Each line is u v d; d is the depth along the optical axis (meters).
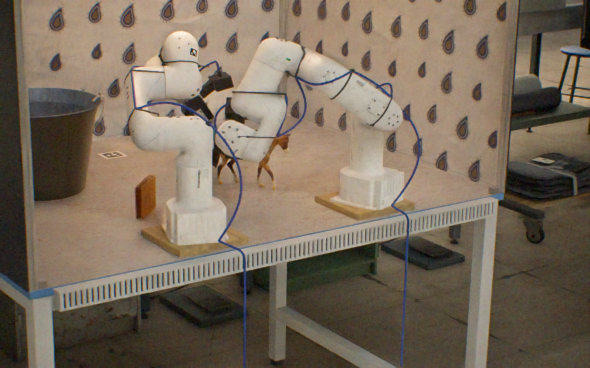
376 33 3.637
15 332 4.271
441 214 3.173
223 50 3.903
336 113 3.860
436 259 5.247
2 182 2.610
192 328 4.602
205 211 2.842
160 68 2.960
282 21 3.973
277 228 3.017
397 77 3.595
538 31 6.390
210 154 2.848
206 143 2.825
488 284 3.400
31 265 2.597
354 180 3.116
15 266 2.633
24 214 2.555
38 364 2.682
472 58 3.332
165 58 3.025
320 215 3.116
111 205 3.161
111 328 4.517
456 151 3.447
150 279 2.734
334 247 3.008
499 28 3.232
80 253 2.831
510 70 3.216
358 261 5.091
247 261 2.873
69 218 3.060
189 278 2.794
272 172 3.460
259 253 2.882
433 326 4.658
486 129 3.336
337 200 3.159
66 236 2.937
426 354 4.424
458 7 3.342
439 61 3.439
